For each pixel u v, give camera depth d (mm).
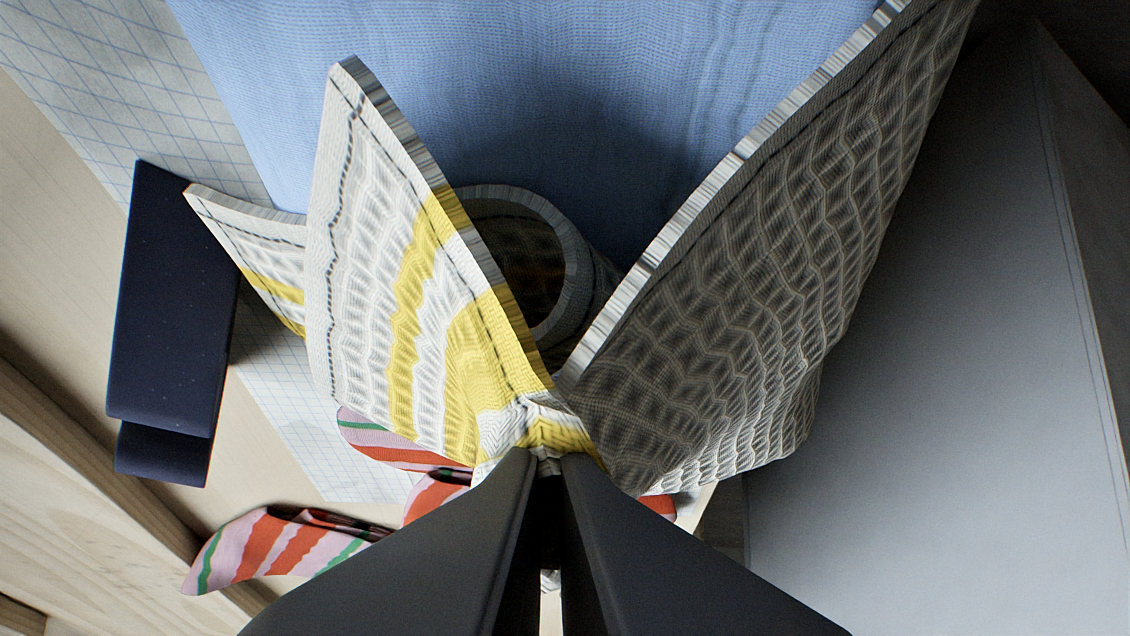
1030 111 850
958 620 835
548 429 114
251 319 228
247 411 277
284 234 154
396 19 118
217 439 296
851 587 966
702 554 82
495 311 112
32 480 287
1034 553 776
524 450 115
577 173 148
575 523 93
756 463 271
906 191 989
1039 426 791
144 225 173
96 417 278
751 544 1139
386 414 206
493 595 71
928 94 140
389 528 380
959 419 873
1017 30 883
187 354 181
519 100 133
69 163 179
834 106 122
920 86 136
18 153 179
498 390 118
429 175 106
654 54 125
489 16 119
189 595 379
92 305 221
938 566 867
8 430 253
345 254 148
